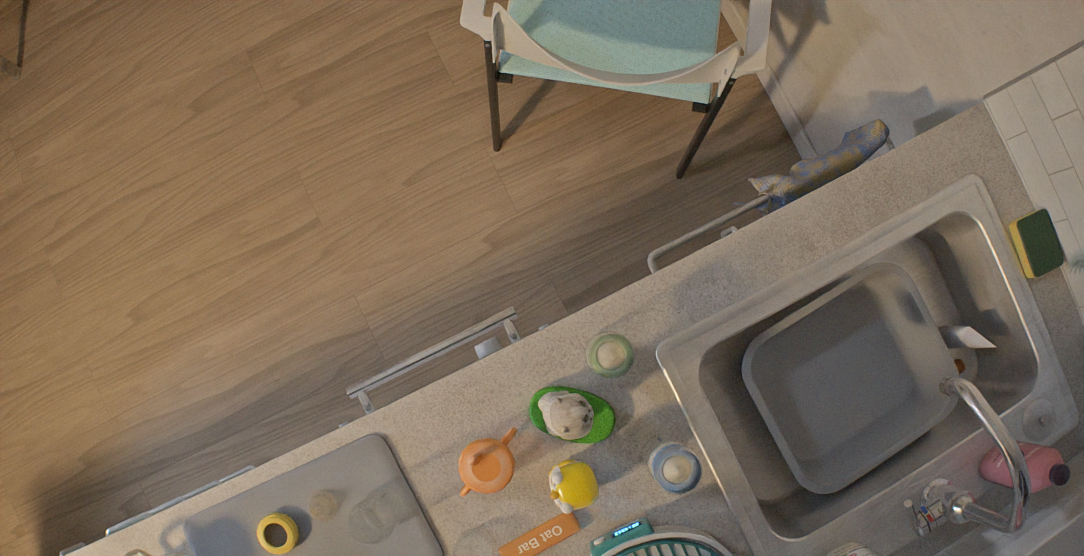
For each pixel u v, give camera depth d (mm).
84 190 2160
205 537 1190
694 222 2154
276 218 2153
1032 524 1096
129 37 2197
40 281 2138
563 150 2169
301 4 2203
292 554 1189
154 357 2122
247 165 2165
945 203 1238
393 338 2128
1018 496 891
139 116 2177
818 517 1240
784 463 1395
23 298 2134
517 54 1648
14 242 2147
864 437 1364
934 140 1249
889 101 1590
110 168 2165
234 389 2116
